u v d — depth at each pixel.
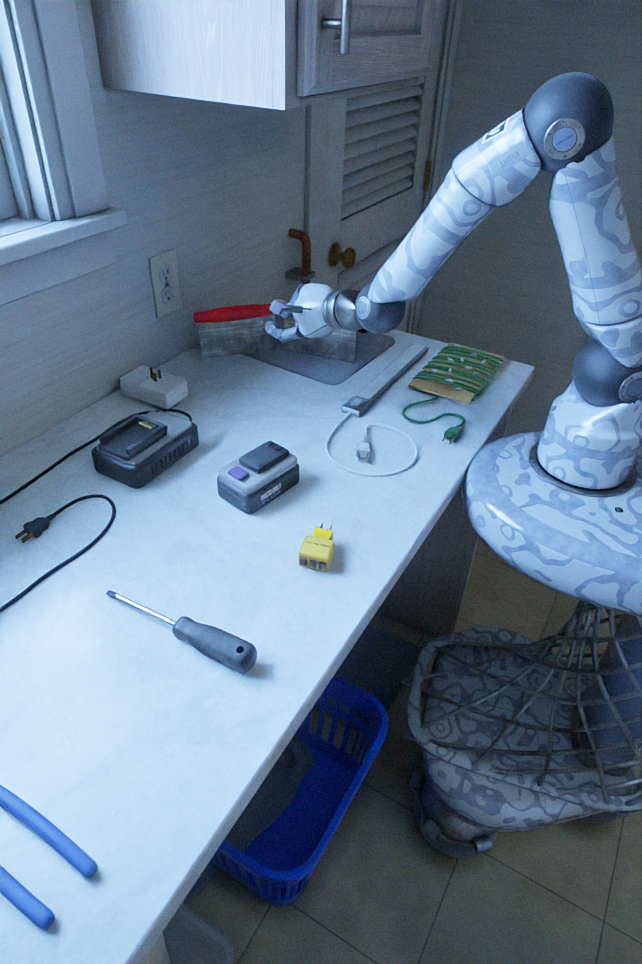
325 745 1.537
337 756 1.531
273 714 0.649
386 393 1.182
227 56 0.807
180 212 1.152
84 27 0.872
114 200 1.014
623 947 1.269
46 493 0.917
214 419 1.090
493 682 1.447
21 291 0.908
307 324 1.009
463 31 1.903
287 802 1.451
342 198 1.668
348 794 1.214
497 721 1.369
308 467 0.989
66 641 0.712
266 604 0.765
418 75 1.063
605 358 0.843
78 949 0.485
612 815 1.344
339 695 1.430
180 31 0.821
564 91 0.648
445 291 2.360
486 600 1.991
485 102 1.971
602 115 0.652
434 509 0.918
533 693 1.273
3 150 0.887
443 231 0.783
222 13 0.781
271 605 0.764
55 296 0.978
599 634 1.899
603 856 1.403
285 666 0.695
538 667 1.484
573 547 0.854
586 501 0.920
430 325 2.464
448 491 0.953
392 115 1.745
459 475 0.986
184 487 0.939
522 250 2.145
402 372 1.234
